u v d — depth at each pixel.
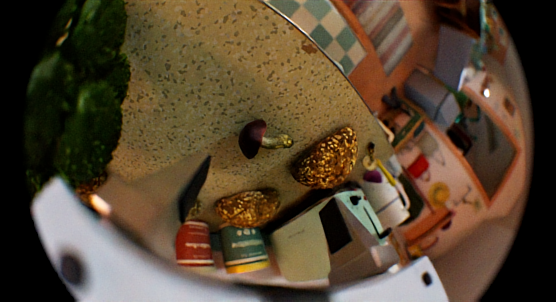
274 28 0.084
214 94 0.106
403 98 1.646
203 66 0.088
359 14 0.746
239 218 0.217
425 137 1.352
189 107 0.105
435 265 0.613
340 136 0.168
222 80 0.100
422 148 1.367
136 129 0.096
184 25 0.063
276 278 0.344
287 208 0.341
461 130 1.938
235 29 0.077
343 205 0.078
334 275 0.051
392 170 0.566
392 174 0.554
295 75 0.116
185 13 0.057
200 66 0.087
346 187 0.306
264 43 0.090
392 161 0.446
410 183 1.384
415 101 1.410
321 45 0.905
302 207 0.306
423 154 1.357
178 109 0.103
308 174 0.182
